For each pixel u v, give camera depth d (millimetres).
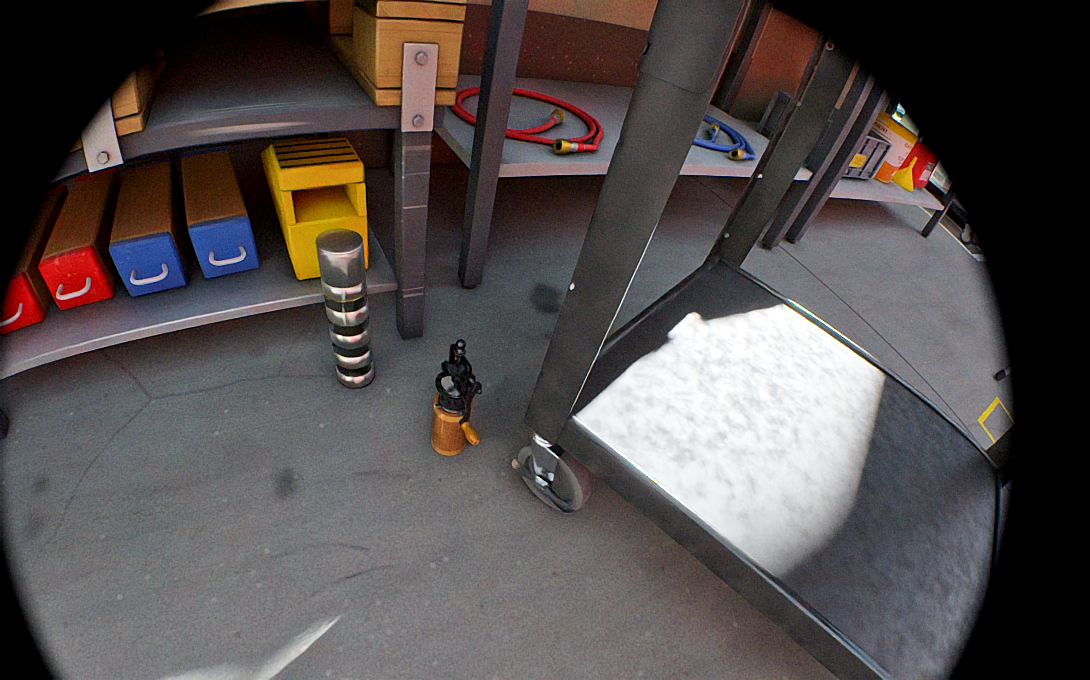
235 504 588
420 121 505
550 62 1168
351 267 557
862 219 1763
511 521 644
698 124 261
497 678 520
